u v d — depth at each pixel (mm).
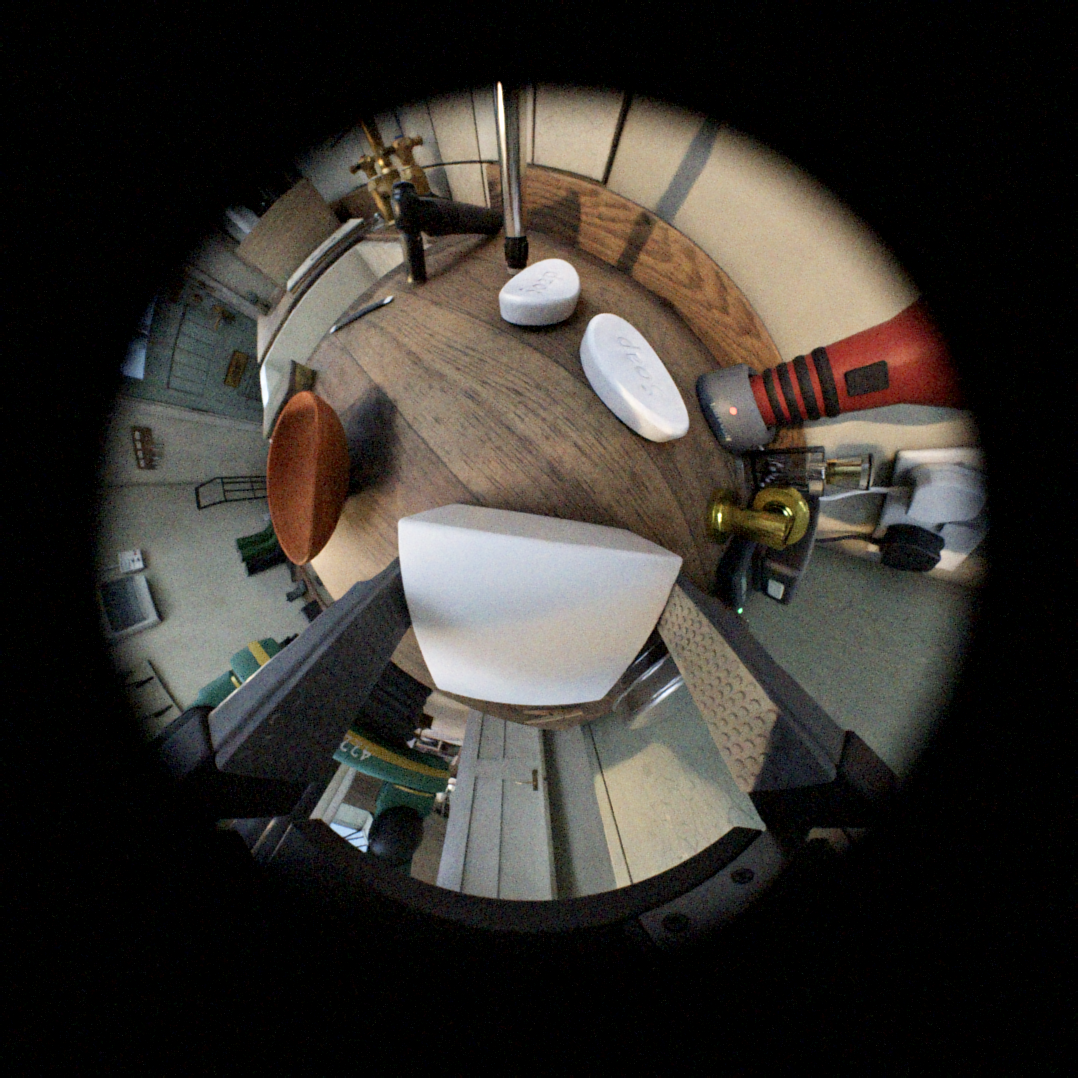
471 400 86
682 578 59
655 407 64
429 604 53
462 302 57
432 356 72
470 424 89
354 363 56
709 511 107
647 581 56
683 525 111
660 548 66
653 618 61
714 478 105
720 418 77
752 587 106
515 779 359
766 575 75
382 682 217
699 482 105
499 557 51
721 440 91
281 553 399
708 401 78
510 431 92
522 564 52
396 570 56
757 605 117
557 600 55
